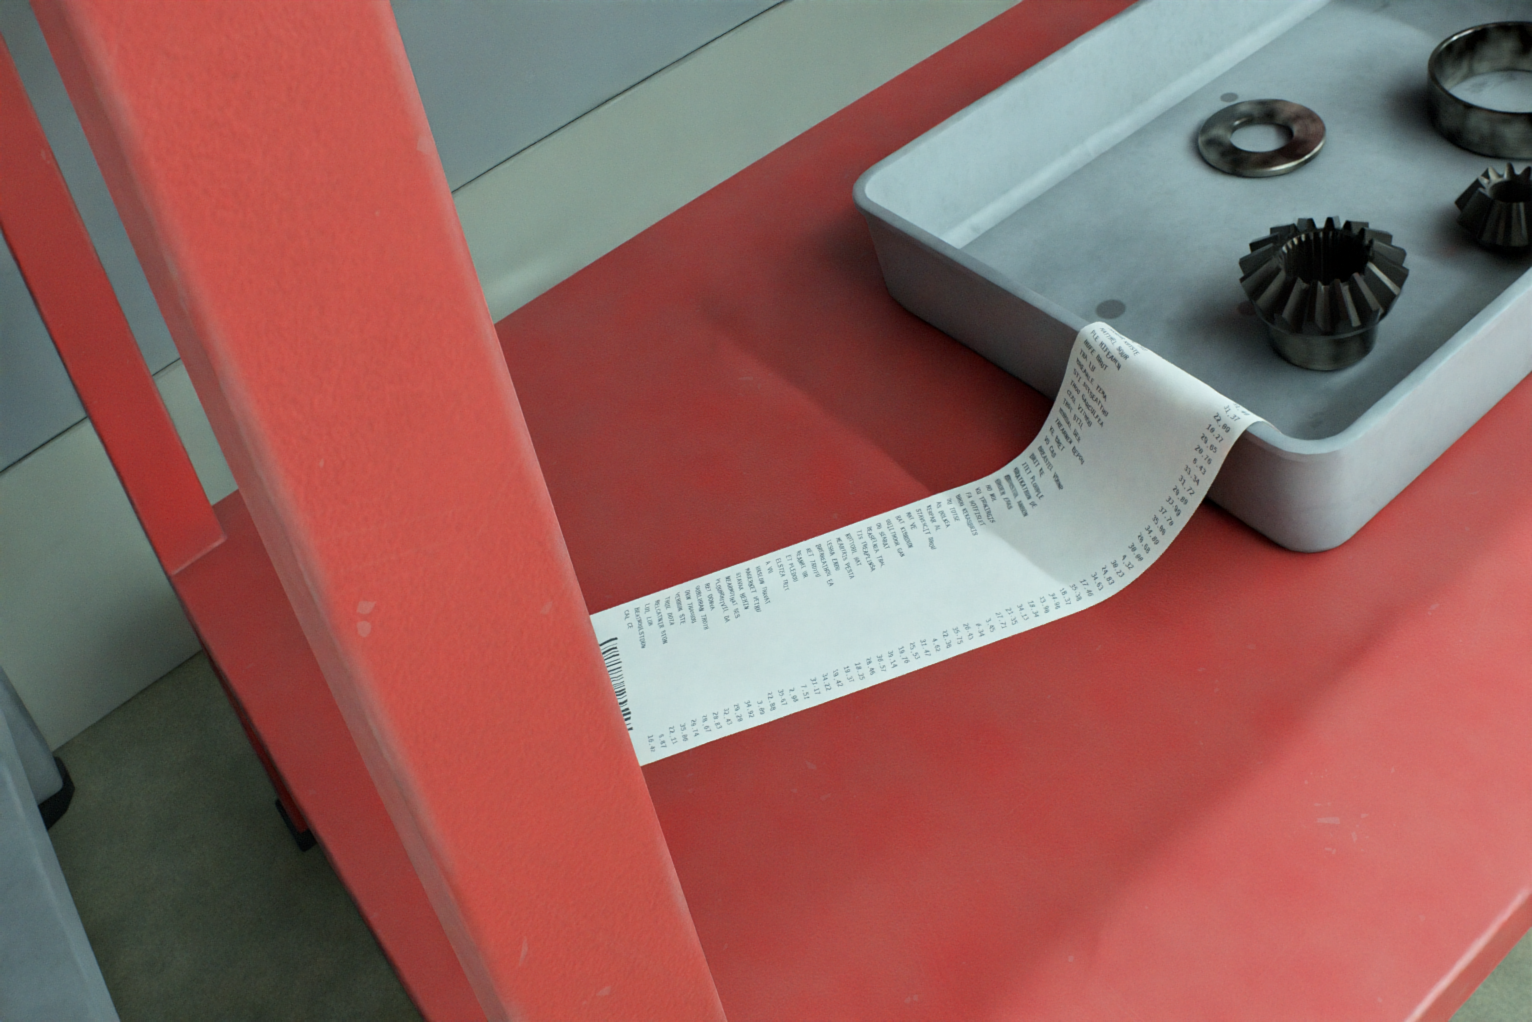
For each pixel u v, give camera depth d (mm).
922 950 483
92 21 142
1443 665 512
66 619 870
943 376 677
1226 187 725
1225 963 456
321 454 173
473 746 200
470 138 909
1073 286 697
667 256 793
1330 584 548
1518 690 498
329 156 160
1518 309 562
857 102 862
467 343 178
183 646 920
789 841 524
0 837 626
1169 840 491
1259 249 626
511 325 781
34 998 562
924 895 497
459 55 885
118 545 873
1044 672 550
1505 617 520
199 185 154
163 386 855
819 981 484
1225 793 498
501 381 183
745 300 751
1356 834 476
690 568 628
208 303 159
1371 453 537
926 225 729
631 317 762
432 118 890
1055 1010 459
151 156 150
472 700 197
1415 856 465
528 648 199
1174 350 651
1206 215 713
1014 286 621
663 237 807
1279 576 556
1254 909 466
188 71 149
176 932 780
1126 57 766
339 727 609
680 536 643
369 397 173
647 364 732
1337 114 749
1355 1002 437
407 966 521
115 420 661
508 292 961
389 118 163
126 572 882
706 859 526
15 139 594
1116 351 579
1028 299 613
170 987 755
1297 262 634
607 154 965
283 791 780
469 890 208
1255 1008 444
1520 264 641
